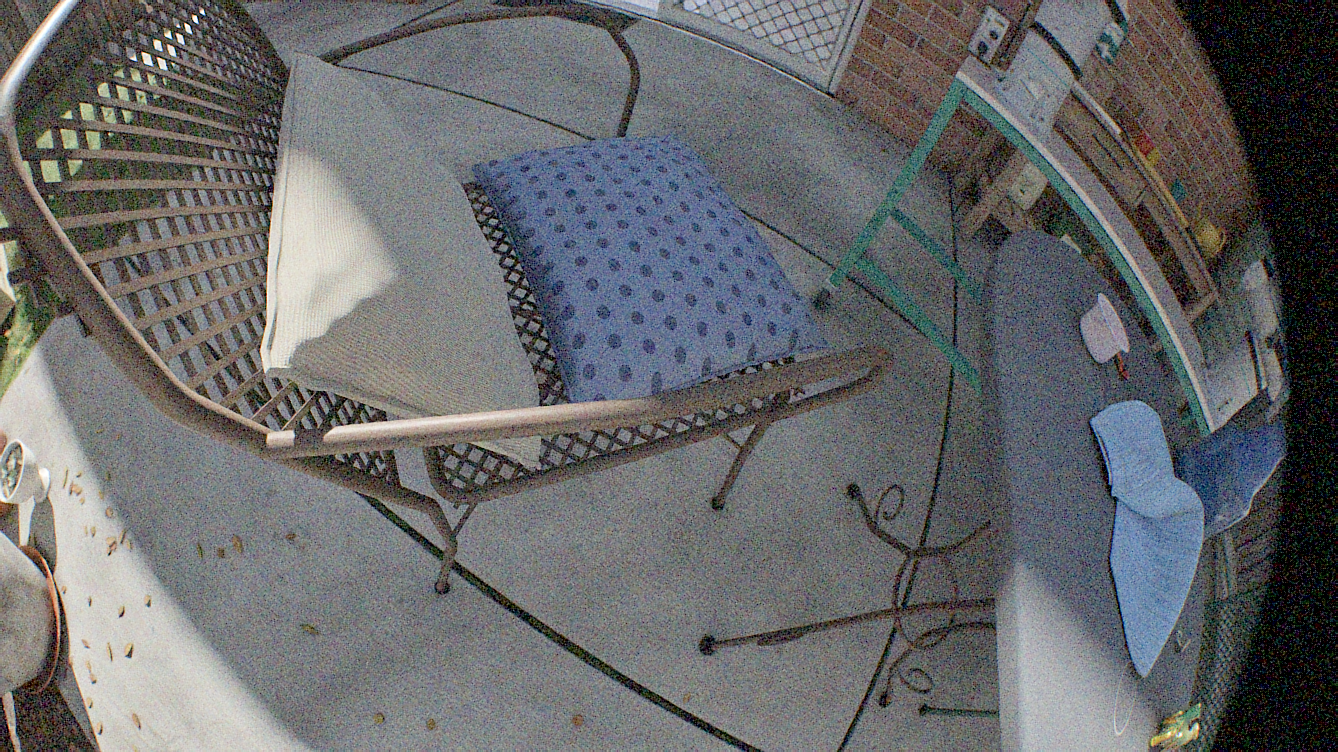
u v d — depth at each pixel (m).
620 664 0.754
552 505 0.875
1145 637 0.091
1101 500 0.153
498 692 0.737
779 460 0.901
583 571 0.825
